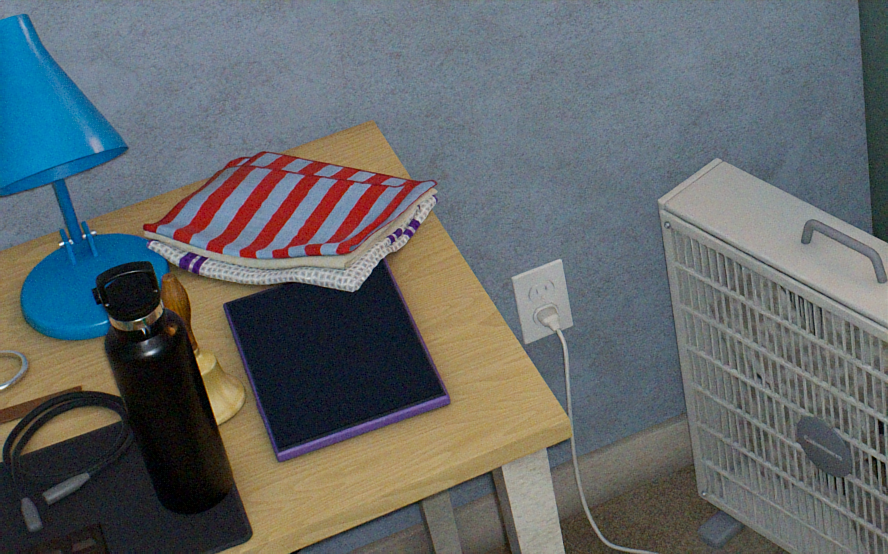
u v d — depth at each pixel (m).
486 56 2.523
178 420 1.903
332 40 2.414
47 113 1.938
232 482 1.993
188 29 2.322
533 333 2.770
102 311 2.203
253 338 2.157
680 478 3.002
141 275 1.872
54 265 2.272
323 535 1.972
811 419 2.616
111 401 2.106
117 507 1.993
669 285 2.716
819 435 2.621
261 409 2.072
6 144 1.935
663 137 2.712
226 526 1.961
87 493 2.011
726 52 2.689
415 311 2.190
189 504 1.960
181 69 2.343
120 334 1.856
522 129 2.602
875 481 2.650
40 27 2.239
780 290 2.535
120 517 1.982
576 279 2.765
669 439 2.975
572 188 2.685
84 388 2.137
